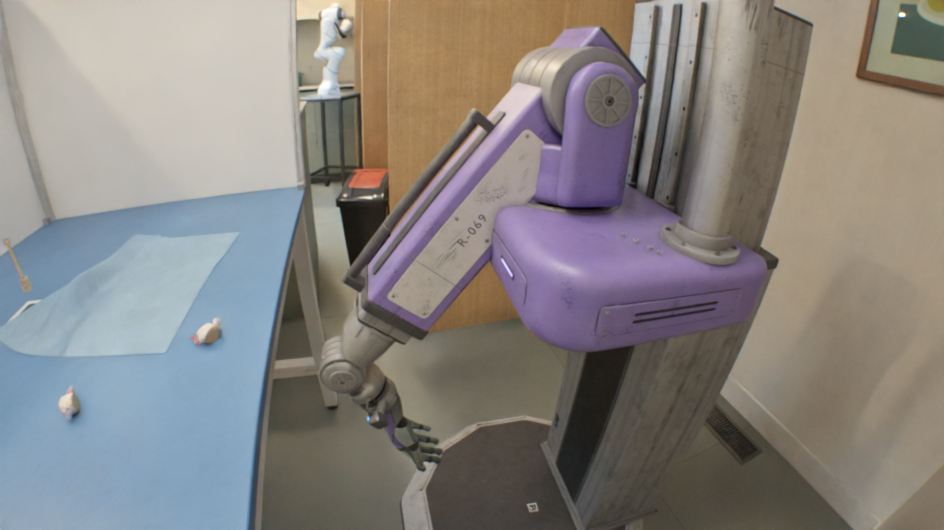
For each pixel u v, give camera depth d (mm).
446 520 816
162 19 733
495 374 1619
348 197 2027
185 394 392
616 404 669
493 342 1799
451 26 1149
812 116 1009
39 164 756
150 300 543
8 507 219
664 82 493
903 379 801
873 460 871
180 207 913
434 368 1632
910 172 748
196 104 863
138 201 914
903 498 763
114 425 332
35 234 745
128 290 561
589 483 769
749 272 382
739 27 284
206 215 865
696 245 383
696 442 1300
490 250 496
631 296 350
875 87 792
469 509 845
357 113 3261
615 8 1253
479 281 1636
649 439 646
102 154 820
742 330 567
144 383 394
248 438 356
